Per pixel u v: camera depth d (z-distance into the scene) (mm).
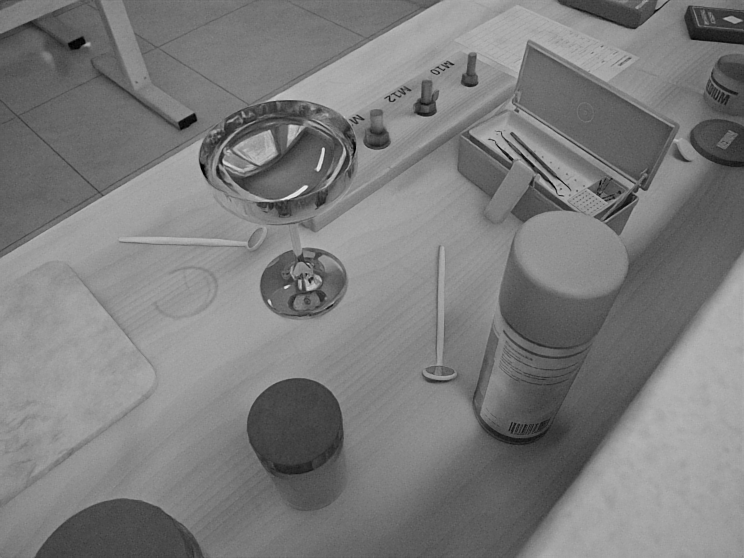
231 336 520
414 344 510
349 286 551
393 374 492
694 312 522
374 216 608
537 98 601
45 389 481
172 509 426
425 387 483
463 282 551
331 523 417
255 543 410
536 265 311
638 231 585
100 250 589
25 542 413
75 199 1775
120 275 568
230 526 418
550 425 449
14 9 1631
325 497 429
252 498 430
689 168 642
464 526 414
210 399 482
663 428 174
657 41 808
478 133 613
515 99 626
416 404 474
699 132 668
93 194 1787
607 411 465
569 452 445
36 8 1672
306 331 521
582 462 440
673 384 183
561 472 436
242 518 421
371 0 2510
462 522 415
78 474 444
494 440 453
